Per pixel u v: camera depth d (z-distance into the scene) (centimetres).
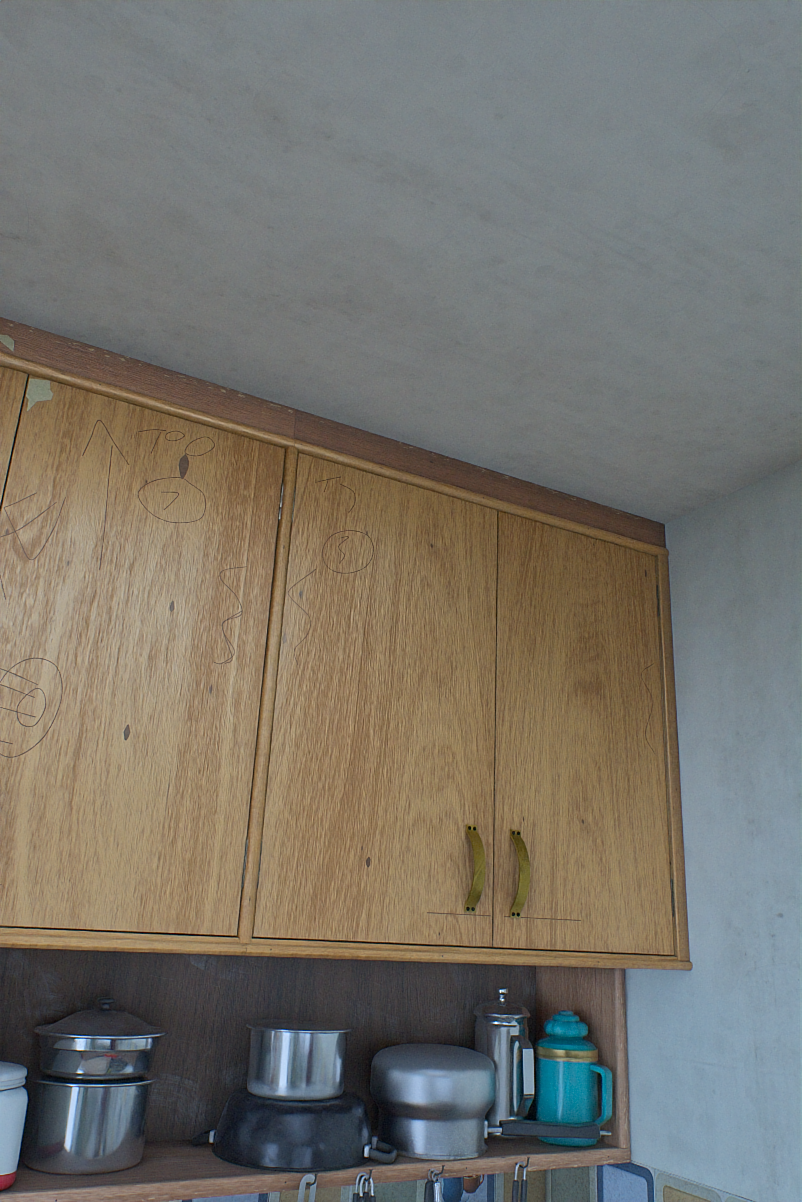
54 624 126.3
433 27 88.3
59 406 135.2
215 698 134.4
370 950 134.0
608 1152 161.8
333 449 156.0
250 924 127.1
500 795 153.2
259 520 145.8
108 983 154.1
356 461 156.6
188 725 131.4
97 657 127.9
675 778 171.6
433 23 87.9
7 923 113.8
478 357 138.4
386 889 138.9
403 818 143.5
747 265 117.0
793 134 97.9
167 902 123.4
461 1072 152.3
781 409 147.8
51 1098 132.2
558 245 115.2
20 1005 147.2
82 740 123.9
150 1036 138.0
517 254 117.1
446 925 142.0
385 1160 143.3
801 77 91.4
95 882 119.8
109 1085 132.2
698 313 126.3
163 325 134.6
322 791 138.3
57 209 113.5
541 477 173.5
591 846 159.1
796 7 84.7
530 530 172.4
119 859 122.0
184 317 132.6
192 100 97.4
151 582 134.6
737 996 151.8
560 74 92.4
